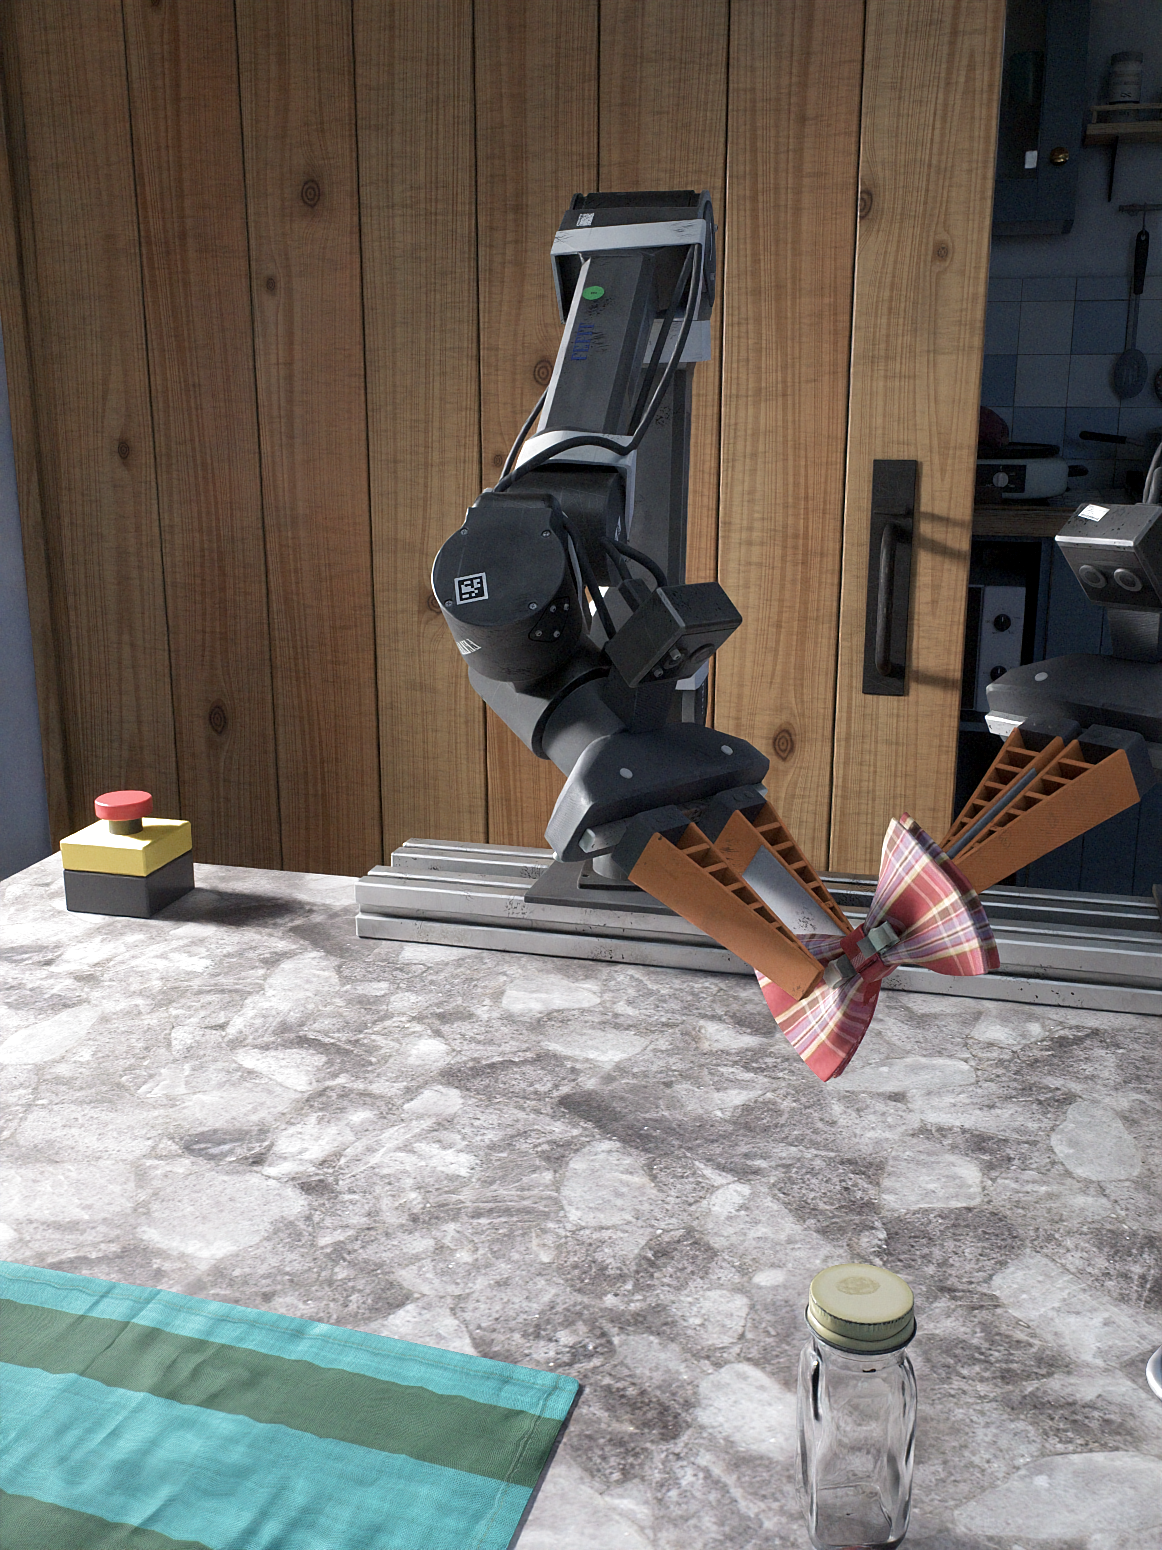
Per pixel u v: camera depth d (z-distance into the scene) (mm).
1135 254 3055
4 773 1845
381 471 1545
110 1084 831
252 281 1528
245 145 1494
